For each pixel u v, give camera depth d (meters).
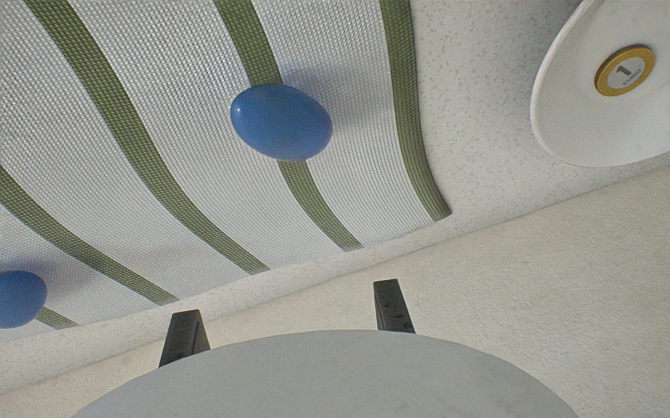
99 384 0.313
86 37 0.176
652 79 0.234
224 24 0.182
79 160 0.211
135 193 0.229
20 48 0.174
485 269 0.291
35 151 0.204
